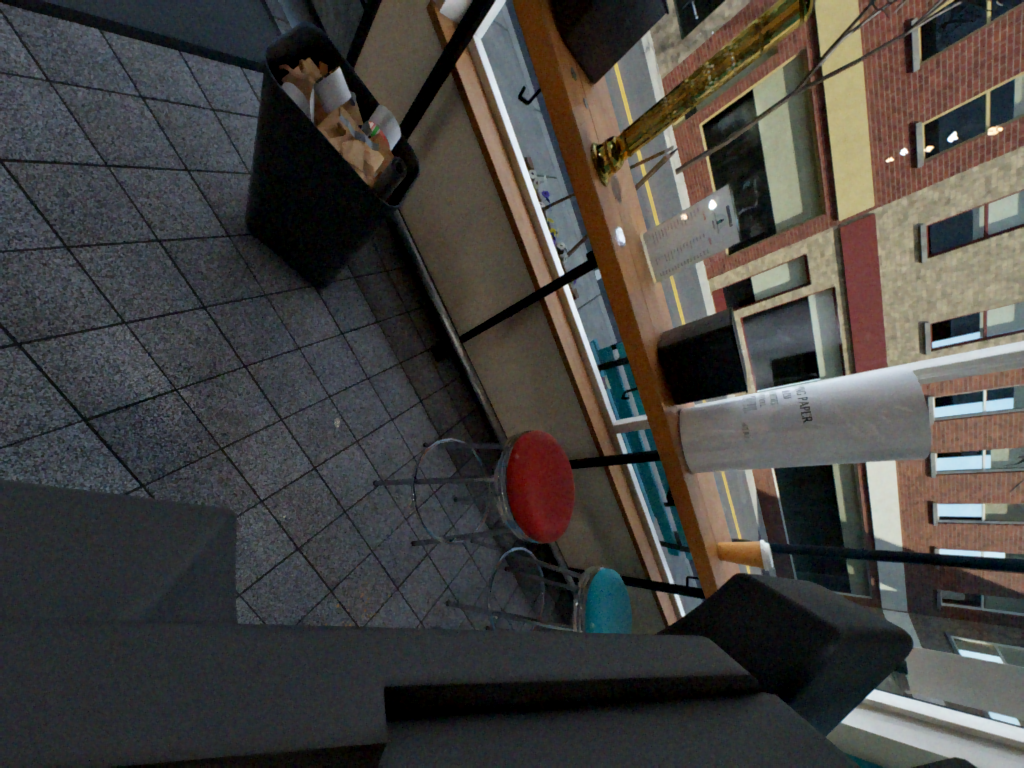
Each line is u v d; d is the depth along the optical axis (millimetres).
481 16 870
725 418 812
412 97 1149
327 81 729
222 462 932
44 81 786
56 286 756
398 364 1423
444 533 1474
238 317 1010
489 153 1078
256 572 954
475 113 1048
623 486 1519
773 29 481
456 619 1456
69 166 797
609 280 724
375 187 827
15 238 723
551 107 631
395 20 1060
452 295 1478
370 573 1201
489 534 1032
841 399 671
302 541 1053
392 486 1316
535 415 1549
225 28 1094
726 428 805
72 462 737
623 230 757
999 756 1176
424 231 1395
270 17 1214
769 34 485
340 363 1229
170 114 957
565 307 1319
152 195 902
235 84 1097
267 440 1021
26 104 761
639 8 610
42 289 740
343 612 1114
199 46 1032
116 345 812
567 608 2116
